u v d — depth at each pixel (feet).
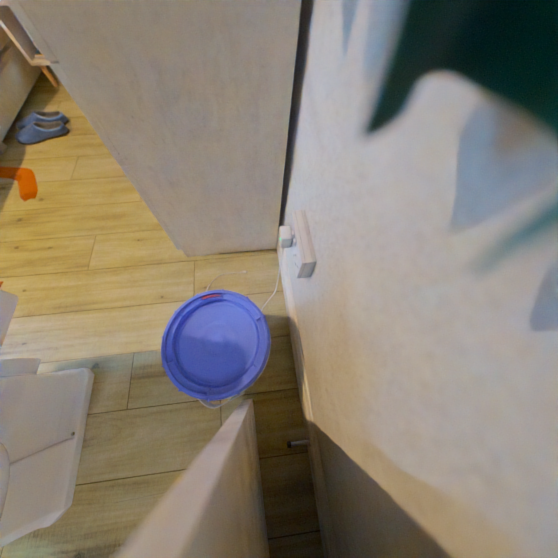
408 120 0.599
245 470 1.201
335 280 1.253
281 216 3.037
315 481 2.163
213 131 1.730
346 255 1.075
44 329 2.923
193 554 0.392
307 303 1.996
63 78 1.349
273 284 3.235
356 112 0.857
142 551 0.373
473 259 0.460
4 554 2.076
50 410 2.251
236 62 1.366
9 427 1.892
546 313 0.352
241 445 1.173
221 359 2.071
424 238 0.584
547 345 0.355
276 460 2.395
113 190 3.923
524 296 0.379
